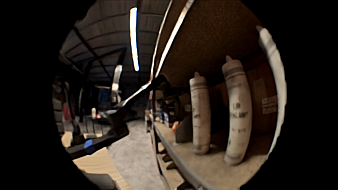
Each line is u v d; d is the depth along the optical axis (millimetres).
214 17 90
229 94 99
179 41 214
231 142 73
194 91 168
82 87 1918
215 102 407
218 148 128
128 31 2264
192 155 132
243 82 71
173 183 193
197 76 183
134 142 1637
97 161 99
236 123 75
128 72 6372
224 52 235
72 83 1541
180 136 222
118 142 1407
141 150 1268
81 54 1888
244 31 76
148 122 3214
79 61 2292
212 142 172
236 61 79
